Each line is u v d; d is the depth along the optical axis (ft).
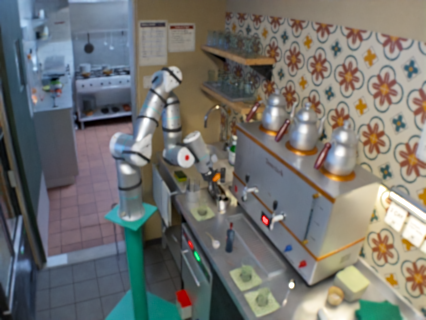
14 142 6.859
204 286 5.610
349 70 4.224
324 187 3.611
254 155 5.041
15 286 5.535
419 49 3.122
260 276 4.414
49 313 6.946
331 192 3.512
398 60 3.426
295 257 4.276
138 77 7.253
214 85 7.380
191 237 6.083
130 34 7.055
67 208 10.828
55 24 16.758
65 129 11.380
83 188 12.039
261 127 5.233
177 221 9.360
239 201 5.745
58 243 9.196
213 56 7.781
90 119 17.382
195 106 8.128
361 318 3.501
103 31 17.985
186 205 5.995
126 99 19.987
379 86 3.768
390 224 3.765
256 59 5.740
